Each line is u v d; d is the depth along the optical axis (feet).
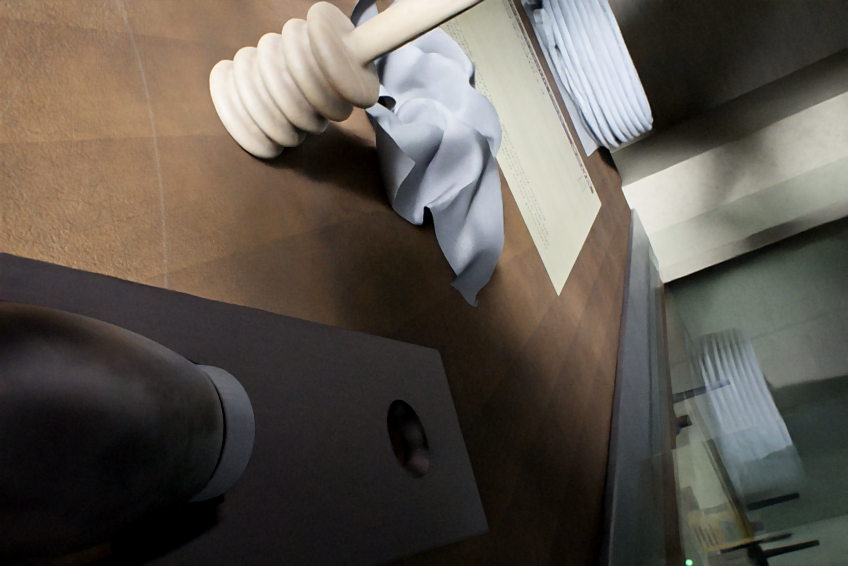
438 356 0.302
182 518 0.189
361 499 0.213
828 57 3.600
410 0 0.425
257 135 0.459
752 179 2.543
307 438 0.201
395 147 0.603
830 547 4.353
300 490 0.190
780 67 3.739
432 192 0.680
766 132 2.491
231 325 0.190
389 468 0.234
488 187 0.713
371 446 0.229
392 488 0.231
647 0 3.813
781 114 2.573
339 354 0.233
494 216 0.721
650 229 2.677
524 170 1.208
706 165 2.569
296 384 0.206
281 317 0.212
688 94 3.884
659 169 2.661
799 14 3.654
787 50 3.710
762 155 2.514
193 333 0.176
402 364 0.270
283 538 0.178
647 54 3.883
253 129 0.456
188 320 0.176
